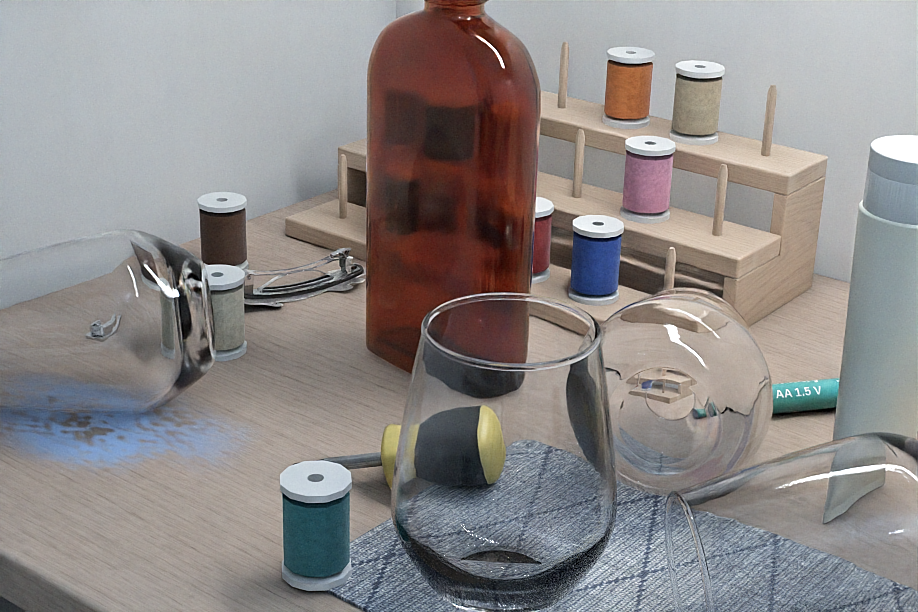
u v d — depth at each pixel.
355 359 0.791
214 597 0.593
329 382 0.766
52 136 0.863
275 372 0.775
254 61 0.973
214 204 0.875
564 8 0.980
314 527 0.585
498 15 1.014
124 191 0.916
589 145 0.906
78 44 0.861
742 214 0.943
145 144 0.920
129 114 0.904
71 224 0.891
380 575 0.607
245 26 0.959
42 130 0.857
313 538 0.587
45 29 0.840
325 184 1.059
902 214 0.604
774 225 0.844
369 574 0.607
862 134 0.878
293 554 0.592
